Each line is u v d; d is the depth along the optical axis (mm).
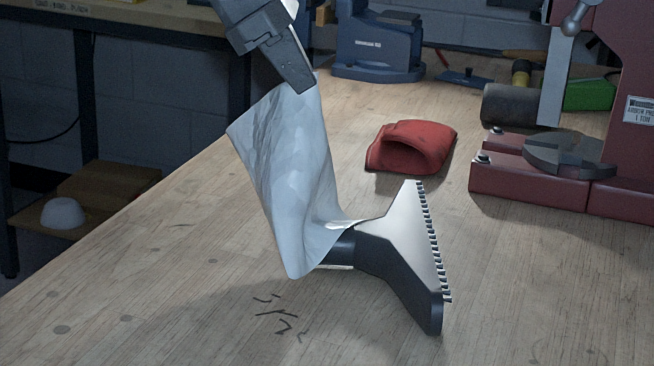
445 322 745
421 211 841
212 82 2577
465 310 765
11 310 725
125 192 2456
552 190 962
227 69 2542
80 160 2865
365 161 1046
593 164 959
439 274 746
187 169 1015
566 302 786
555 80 962
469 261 847
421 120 1158
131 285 772
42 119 2855
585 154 986
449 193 993
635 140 943
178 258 821
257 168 806
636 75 917
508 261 852
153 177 2565
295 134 758
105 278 781
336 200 851
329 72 1405
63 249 2630
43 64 2768
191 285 778
